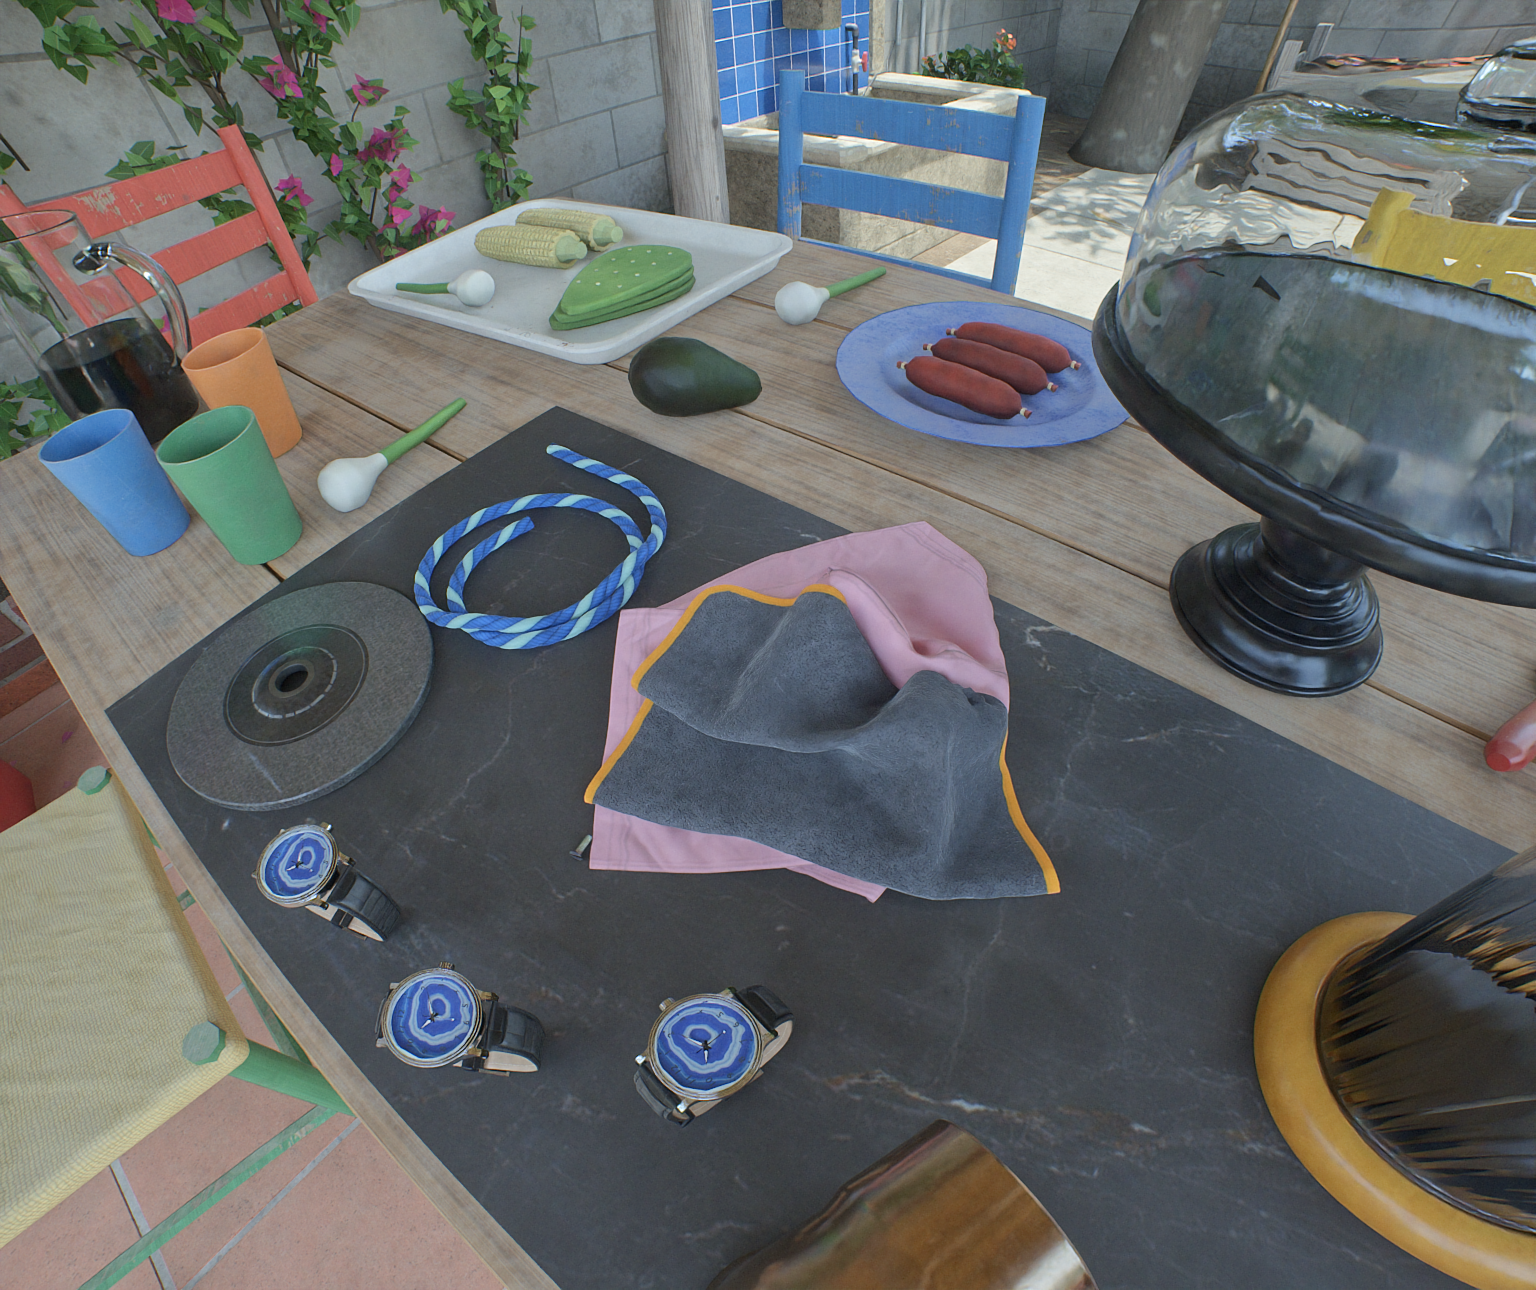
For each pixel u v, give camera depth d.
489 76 1.838
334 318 0.849
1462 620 0.456
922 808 0.361
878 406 0.605
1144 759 0.402
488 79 1.840
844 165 2.085
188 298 1.566
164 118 1.370
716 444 0.611
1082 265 2.577
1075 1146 0.280
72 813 0.737
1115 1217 0.261
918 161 2.371
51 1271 0.818
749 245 0.854
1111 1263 0.250
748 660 0.441
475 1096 0.304
